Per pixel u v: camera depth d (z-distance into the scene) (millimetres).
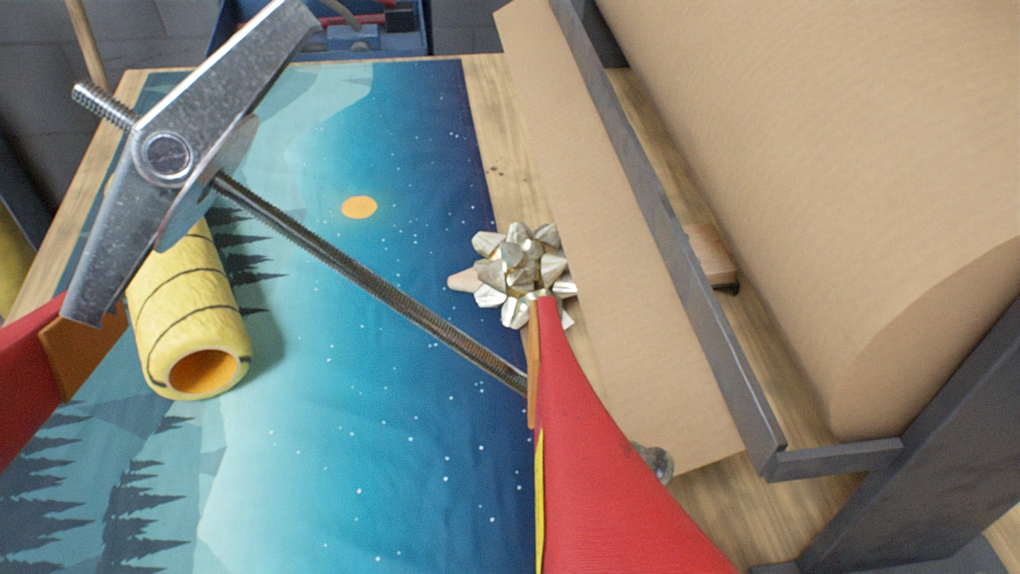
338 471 457
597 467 85
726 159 369
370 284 120
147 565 410
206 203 117
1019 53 277
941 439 296
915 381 293
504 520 436
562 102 597
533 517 438
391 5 1127
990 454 316
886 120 284
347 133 736
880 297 262
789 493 456
